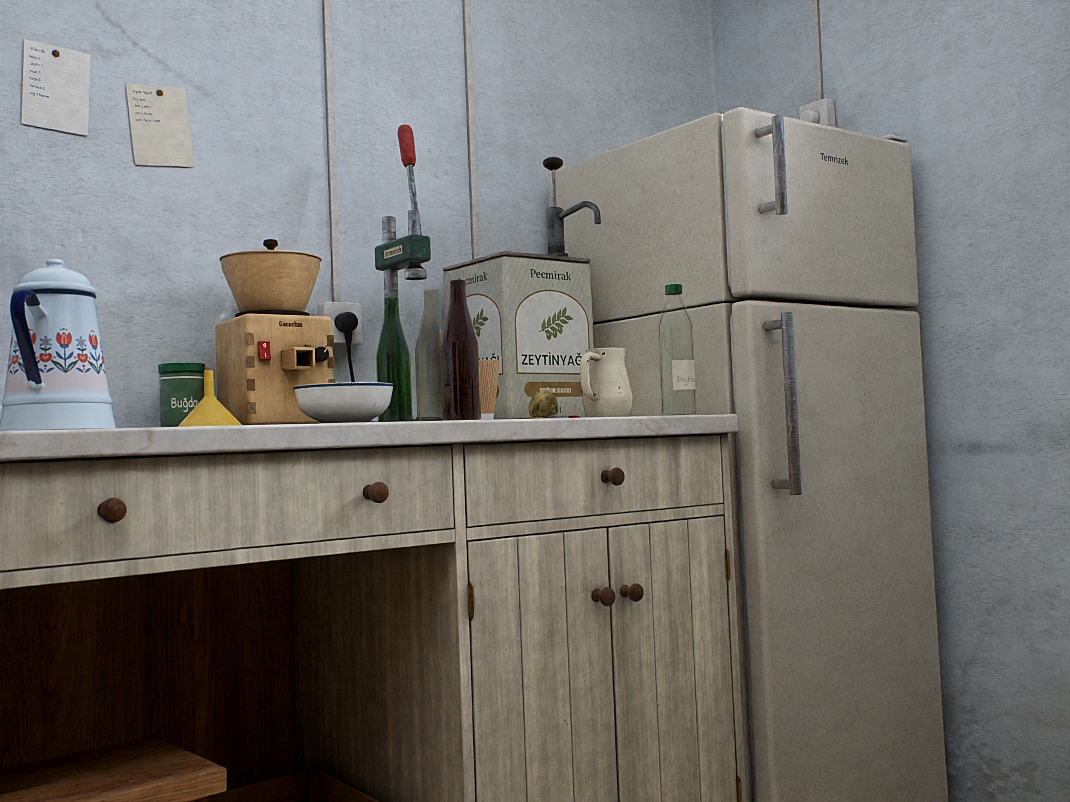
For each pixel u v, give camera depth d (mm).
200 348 2073
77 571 1339
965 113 2381
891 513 2281
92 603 1914
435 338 2392
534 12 2616
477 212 2468
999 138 2319
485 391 1925
